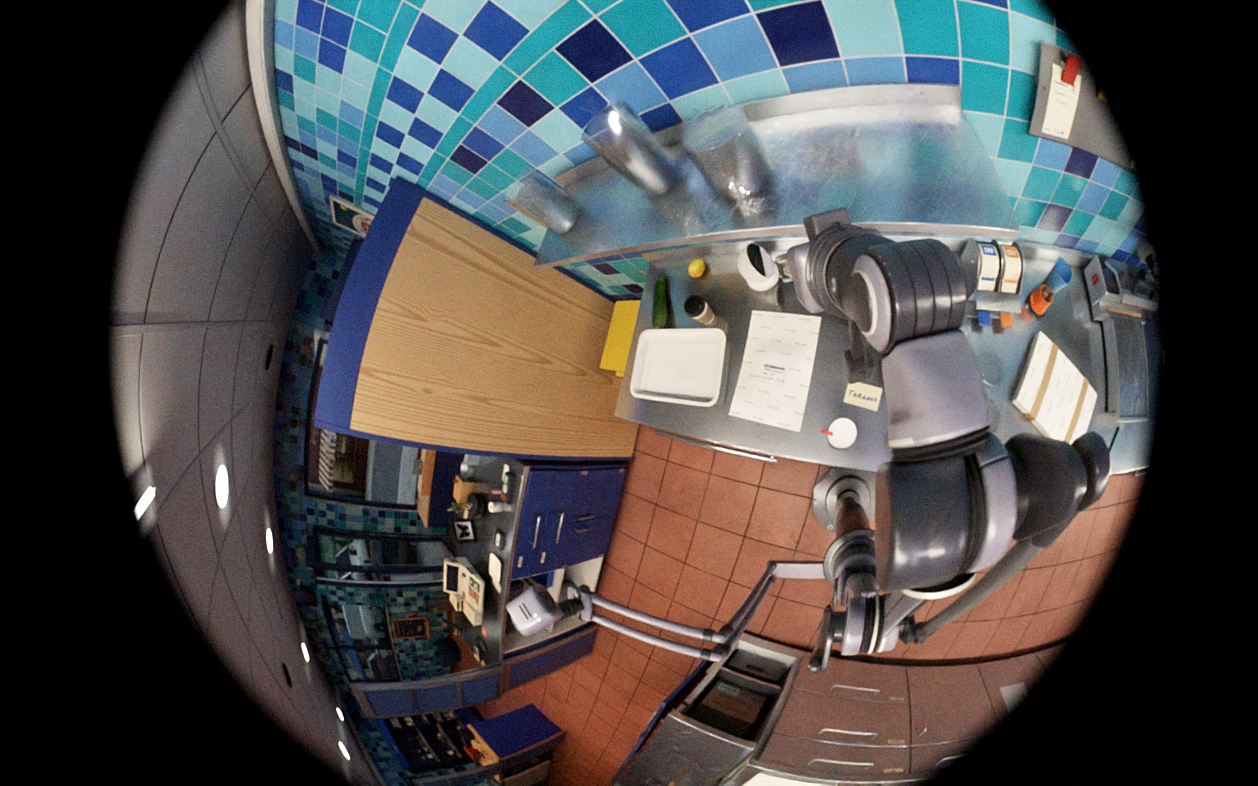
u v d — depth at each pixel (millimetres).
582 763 949
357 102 416
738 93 403
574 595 436
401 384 876
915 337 92
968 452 59
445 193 900
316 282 1945
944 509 55
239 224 435
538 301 1339
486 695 812
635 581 1645
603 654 1526
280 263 1089
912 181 254
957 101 187
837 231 171
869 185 294
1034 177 163
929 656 415
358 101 414
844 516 719
